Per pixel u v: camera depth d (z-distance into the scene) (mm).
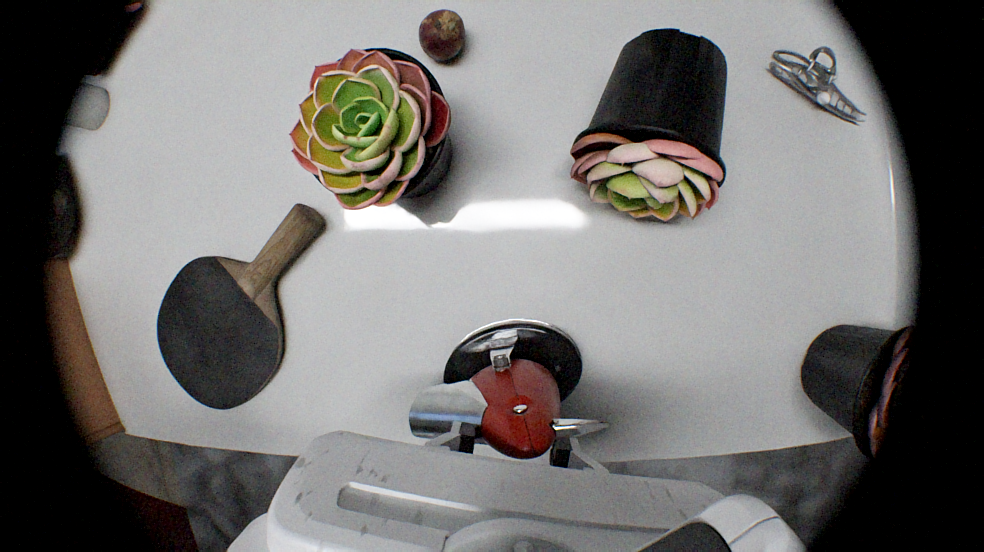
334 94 239
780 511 361
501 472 169
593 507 151
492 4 338
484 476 165
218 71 374
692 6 317
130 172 394
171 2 379
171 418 404
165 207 389
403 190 253
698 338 333
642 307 337
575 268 342
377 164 237
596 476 173
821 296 317
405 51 350
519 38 337
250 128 372
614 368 343
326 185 246
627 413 344
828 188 312
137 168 392
